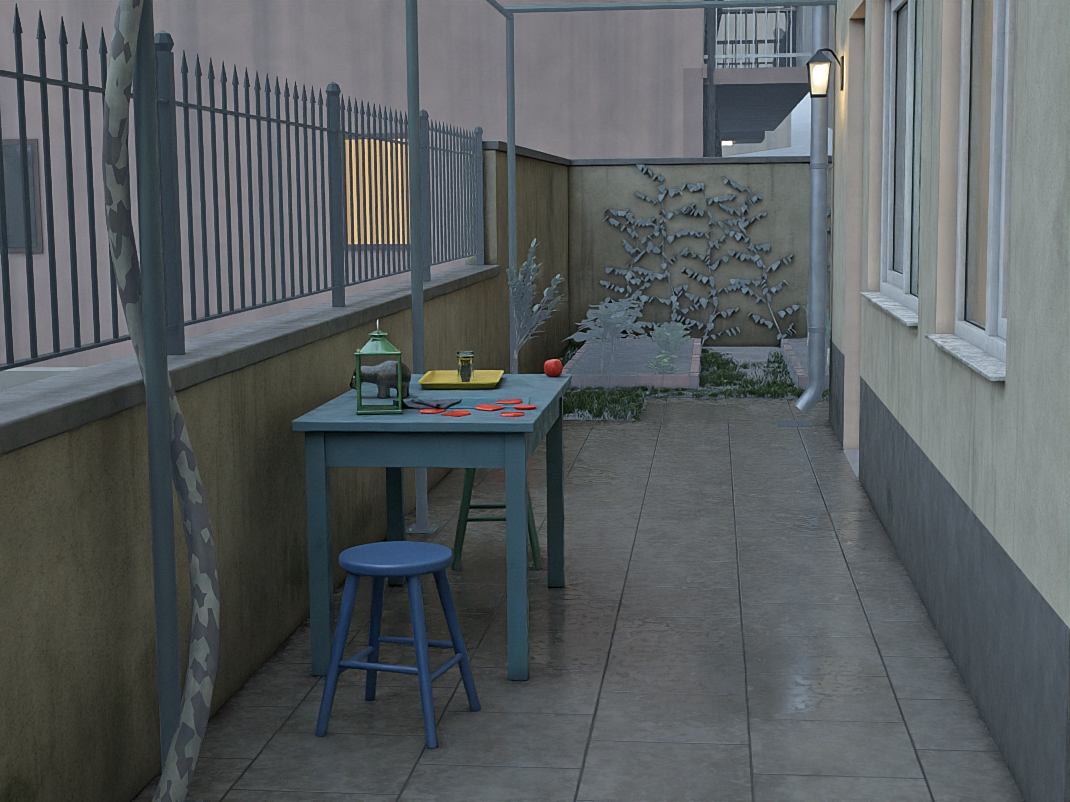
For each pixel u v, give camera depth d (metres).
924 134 5.272
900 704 4.233
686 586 5.543
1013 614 3.689
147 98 3.316
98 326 3.647
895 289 6.585
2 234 3.163
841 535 6.347
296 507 5.025
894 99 6.973
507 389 5.100
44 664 3.131
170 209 4.117
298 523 5.050
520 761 3.835
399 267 7.162
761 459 8.203
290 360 4.948
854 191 8.323
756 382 11.513
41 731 3.118
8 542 2.969
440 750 3.918
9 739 2.976
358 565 3.959
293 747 3.952
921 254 5.338
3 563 2.949
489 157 9.609
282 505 4.861
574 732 4.040
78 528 3.297
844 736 3.987
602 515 6.800
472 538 6.367
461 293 8.308
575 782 3.694
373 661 4.270
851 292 8.391
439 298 7.640
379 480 6.276
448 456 4.427
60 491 3.205
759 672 4.531
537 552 5.828
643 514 6.812
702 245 14.288
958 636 4.511
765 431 9.179
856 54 8.234
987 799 3.562
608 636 4.921
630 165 14.269
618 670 4.566
